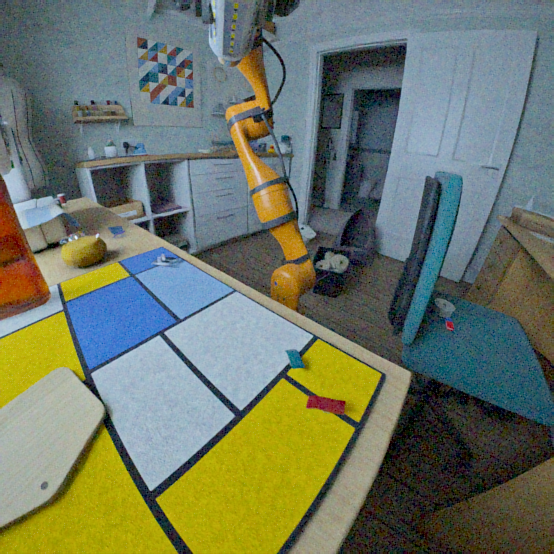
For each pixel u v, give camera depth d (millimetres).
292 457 114
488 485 503
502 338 533
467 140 1299
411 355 521
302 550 77
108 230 469
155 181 1922
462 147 1343
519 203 1262
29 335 181
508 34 807
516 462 537
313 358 179
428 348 527
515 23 788
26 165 897
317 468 108
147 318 216
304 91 2081
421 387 771
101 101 1357
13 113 760
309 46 1823
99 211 637
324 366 172
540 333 672
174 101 1751
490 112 1115
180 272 299
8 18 708
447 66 1173
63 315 212
